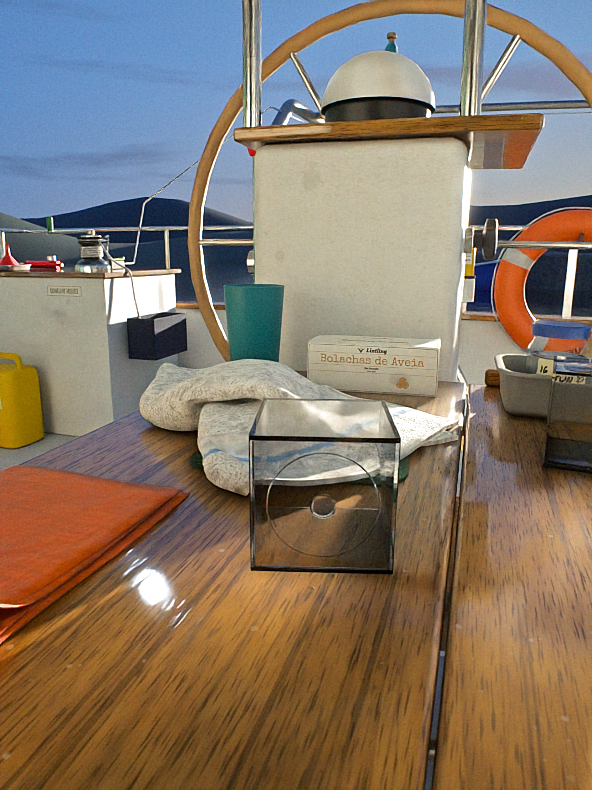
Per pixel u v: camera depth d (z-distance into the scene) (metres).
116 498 0.370
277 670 0.228
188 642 0.244
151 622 0.257
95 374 2.720
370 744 0.192
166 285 3.124
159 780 0.177
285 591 0.283
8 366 2.693
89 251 2.784
